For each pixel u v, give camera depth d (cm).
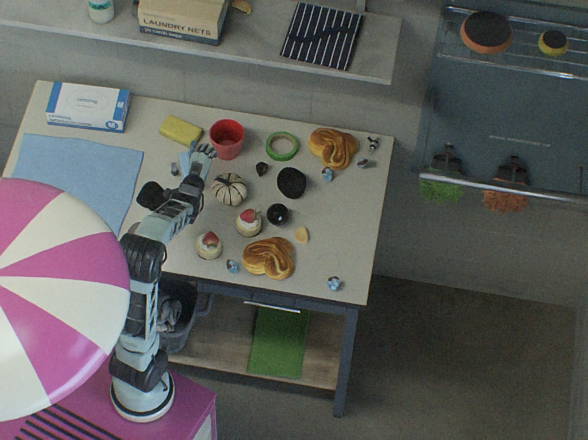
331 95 405.2
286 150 411.5
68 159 407.1
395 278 487.0
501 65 350.6
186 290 460.1
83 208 291.8
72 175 403.9
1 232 283.1
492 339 474.1
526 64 374.6
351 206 400.7
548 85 380.4
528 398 461.7
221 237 393.5
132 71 413.1
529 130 398.9
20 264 278.5
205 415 390.6
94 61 412.4
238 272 387.0
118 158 407.8
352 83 398.6
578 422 436.1
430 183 422.1
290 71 399.2
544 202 431.4
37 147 409.3
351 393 461.1
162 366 373.0
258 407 457.4
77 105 410.9
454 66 380.9
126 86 420.1
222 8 356.4
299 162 409.1
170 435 384.1
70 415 386.6
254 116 418.4
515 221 443.2
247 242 392.7
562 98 384.0
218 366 445.3
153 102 420.5
